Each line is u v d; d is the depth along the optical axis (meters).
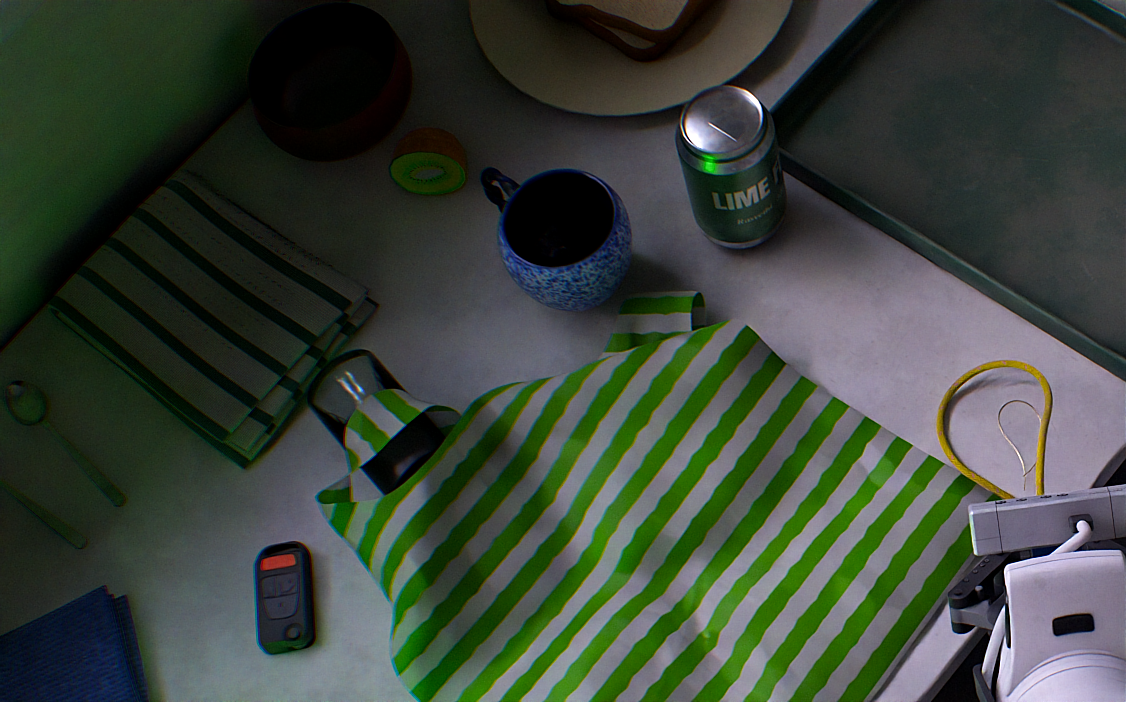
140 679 1.327
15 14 1.165
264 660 1.348
